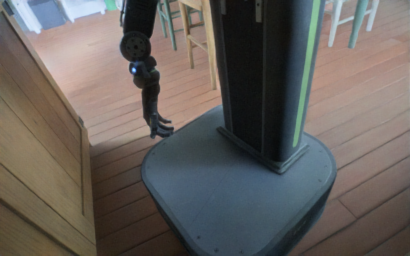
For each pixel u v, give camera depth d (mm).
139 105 1354
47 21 2943
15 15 4137
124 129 1212
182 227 521
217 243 483
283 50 393
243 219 512
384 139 905
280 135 525
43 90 788
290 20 358
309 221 571
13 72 629
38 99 721
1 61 589
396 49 1366
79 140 954
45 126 695
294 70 416
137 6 480
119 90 1520
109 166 1035
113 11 3131
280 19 364
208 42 1159
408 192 737
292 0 339
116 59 1904
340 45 1502
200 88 1384
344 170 835
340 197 764
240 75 516
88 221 706
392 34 1506
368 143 904
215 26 497
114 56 1957
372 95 1103
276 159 582
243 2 403
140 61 463
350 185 789
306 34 380
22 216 435
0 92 531
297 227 511
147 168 665
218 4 455
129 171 996
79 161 858
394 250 627
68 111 956
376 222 688
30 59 781
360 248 645
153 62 521
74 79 1753
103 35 2427
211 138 712
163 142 733
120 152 1091
